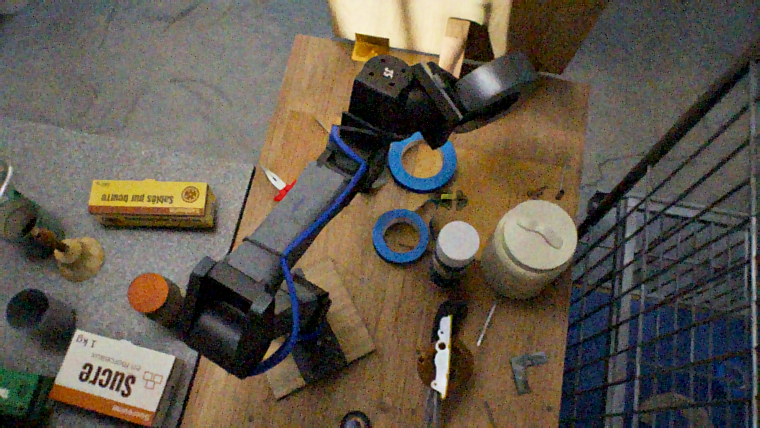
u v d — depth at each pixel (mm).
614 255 1137
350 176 713
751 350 634
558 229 923
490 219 1103
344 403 1001
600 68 2263
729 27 2318
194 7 2378
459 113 805
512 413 993
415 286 1067
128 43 2324
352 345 1021
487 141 1162
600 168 2124
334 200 701
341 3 1102
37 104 2237
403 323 1045
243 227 1108
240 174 1144
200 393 1009
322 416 995
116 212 1050
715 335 1759
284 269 634
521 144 1159
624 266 1056
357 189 751
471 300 1057
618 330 1060
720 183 2100
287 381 1002
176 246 1097
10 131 1181
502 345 1030
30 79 2274
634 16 2340
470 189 1124
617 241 1135
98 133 2193
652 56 2278
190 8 2376
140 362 972
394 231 1102
